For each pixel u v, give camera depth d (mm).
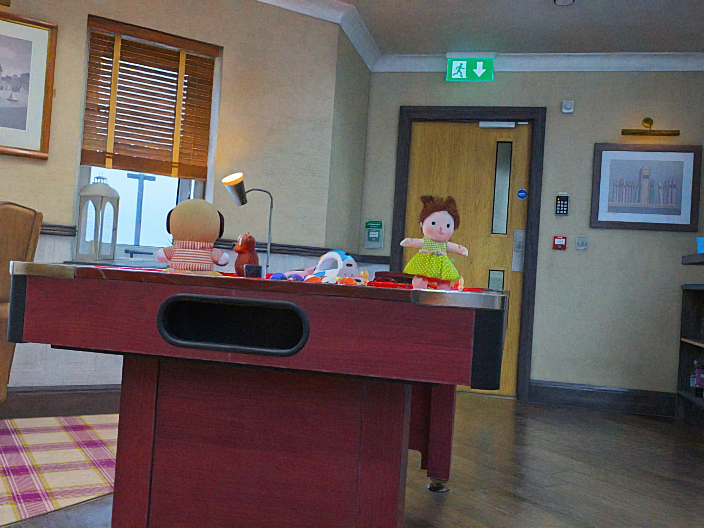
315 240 4316
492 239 5195
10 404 3408
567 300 4958
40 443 2992
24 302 1404
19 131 3417
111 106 3687
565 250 4973
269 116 4136
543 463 3244
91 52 3646
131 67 3754
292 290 1274
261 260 4125
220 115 3974
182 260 1601
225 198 3999
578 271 4948
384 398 1389
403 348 1227
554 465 3220
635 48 4739
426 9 4300
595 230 4932
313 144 4297
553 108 5027
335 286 1255
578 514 2536
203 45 3920
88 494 2385
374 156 5316
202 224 1608
